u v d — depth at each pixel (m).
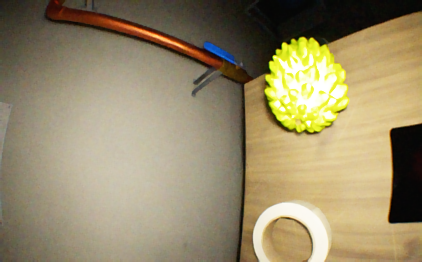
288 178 0.194
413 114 0.060
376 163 0.098
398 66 0.070
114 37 0.333
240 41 0.699
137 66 0.372
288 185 0.191
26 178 0.163
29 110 0.183
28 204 0.153
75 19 0.156
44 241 0.154
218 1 0.678
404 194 0.058
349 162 0.127
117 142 0.320
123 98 0.341
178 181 0.398
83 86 0.279
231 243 0.464
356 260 0.082
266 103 0.249
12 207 0.117
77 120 0.265
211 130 0.490
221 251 0.435
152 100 0.389
